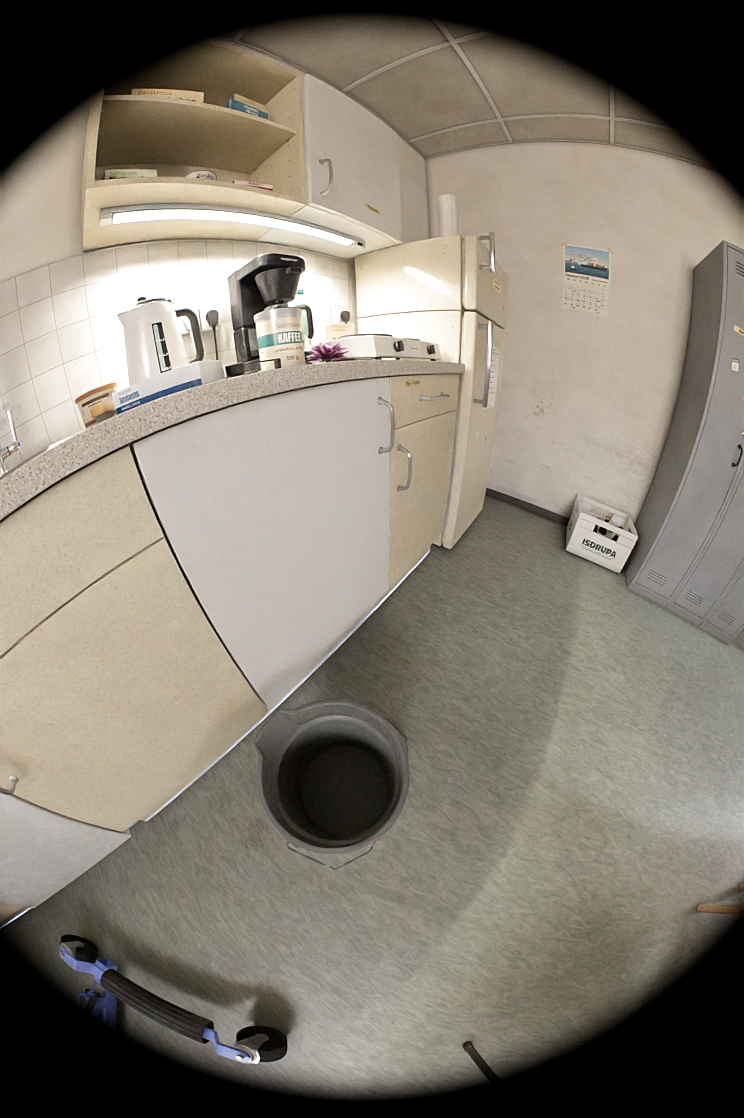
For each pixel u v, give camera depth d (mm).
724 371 344
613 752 570
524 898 328
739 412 356
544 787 563
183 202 268
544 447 1509
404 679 923
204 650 476
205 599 447
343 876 449
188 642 440
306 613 703
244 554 487
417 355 790
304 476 537
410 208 931
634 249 476
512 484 1796
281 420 444
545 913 273
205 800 580
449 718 796
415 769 680
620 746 575
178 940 219
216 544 432
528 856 420
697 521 700
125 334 342
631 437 1068
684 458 690
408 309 902
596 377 1062
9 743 150
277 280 525
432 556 1444
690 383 591
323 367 441
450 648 1008
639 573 1036
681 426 718
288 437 470
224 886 389
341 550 728
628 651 850
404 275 818
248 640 567
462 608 1158
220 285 598
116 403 291
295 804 542
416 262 755
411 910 365
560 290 920
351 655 1012
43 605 212
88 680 285
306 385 431
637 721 616
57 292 244
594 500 1375
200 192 257
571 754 617
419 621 1121
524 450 1617
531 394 1397
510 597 1183
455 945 269
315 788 641
